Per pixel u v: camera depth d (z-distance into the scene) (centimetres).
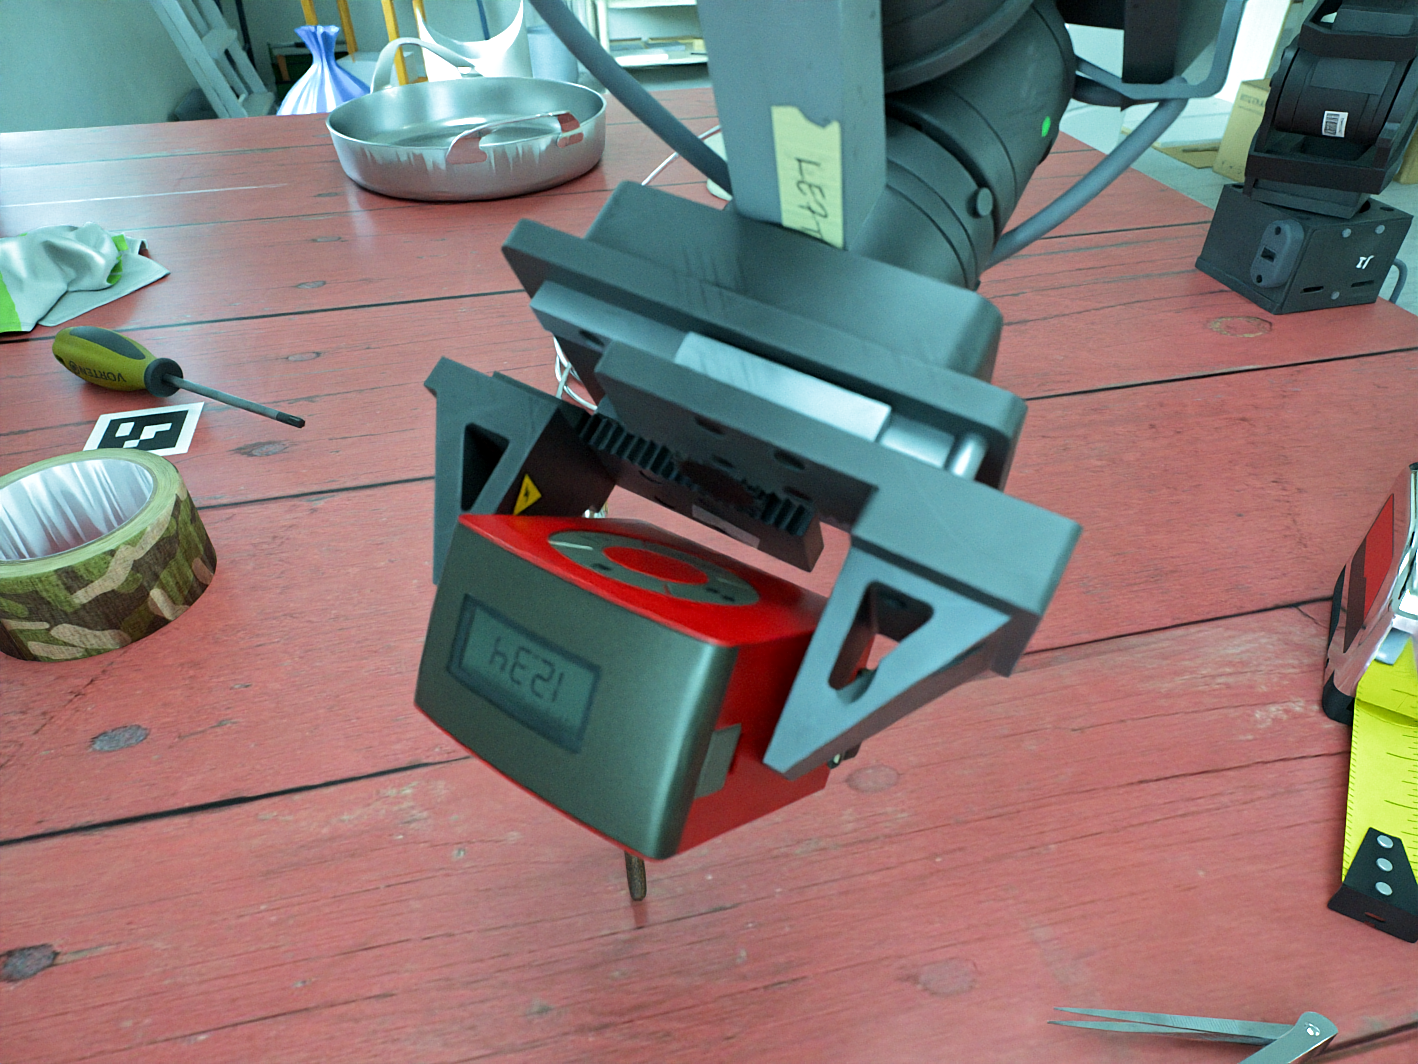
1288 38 509.8
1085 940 30.8
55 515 45.7
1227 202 70.8
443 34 437.6
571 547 17.7
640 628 15.2
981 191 18.4
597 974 30.0
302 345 65.6
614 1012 29.1
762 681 16.1
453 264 77.0
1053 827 34.2
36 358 64.4
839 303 16.5
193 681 40.3
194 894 32.4
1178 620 42.7
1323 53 58.1
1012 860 33.1
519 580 16.5
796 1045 28.3
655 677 15.0
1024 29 19.0
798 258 17.0
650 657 15.1
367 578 45.6
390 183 87.8
